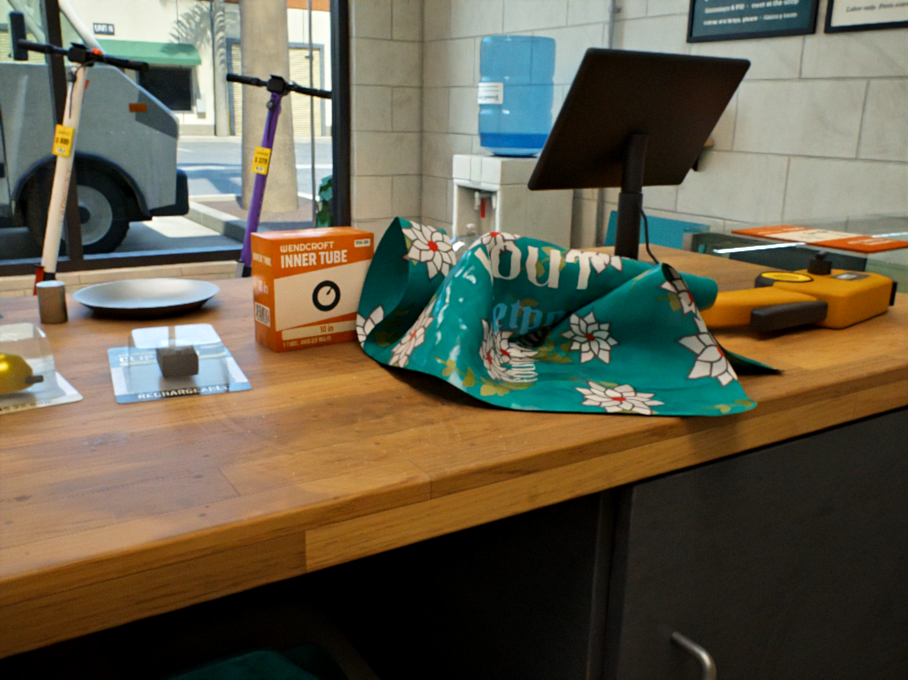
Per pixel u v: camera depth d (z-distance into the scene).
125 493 0.444
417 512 0.474
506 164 2.883
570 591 0.623
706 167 2.614
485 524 0.714
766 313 0.762
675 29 2.651
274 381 0.630
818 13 2.233
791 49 2.314
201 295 0.873
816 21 2.238
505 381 0.628
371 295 0.743
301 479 0.465
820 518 0.702
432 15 3.841
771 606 0.694
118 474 0.466
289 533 0.433
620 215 1.090
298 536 0.436
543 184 1.054
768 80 2.388
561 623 0.638
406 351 0.633
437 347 0.598
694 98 1.062
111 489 0.448
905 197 2.096
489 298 0.641
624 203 1.082
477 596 0.741
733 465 0.621
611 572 0.601
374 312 0.747
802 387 0.644
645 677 0.626
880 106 2.122
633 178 1.072
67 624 0.383
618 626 0.602
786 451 0.653
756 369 0.687
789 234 1.245
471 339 0.607
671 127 1.084
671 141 1.105
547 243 0.674
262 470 0.475
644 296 0.636
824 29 2.212
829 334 0.804
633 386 0.626
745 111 2.466
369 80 3.848
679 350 0.641
